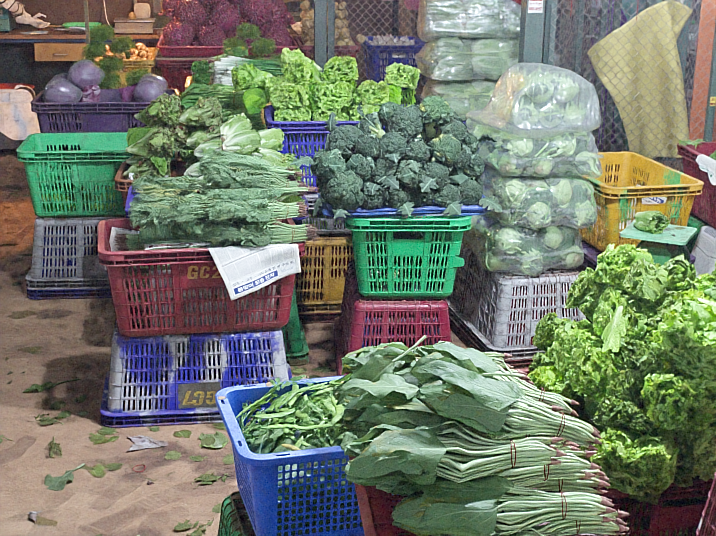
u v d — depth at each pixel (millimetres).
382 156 4161
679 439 2881
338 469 2683
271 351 4156
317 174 4272
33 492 3652
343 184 4083
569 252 4662
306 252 5132
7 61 9634
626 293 3221
